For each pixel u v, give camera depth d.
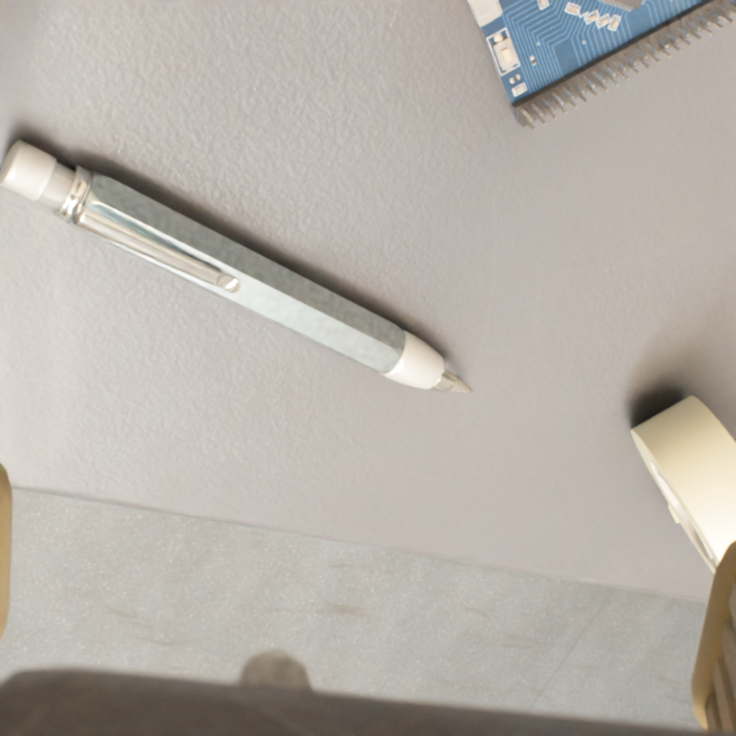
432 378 0.264
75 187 0.215
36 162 0.212
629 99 0.246
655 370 0.297
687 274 0.280
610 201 0.261
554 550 0.330
